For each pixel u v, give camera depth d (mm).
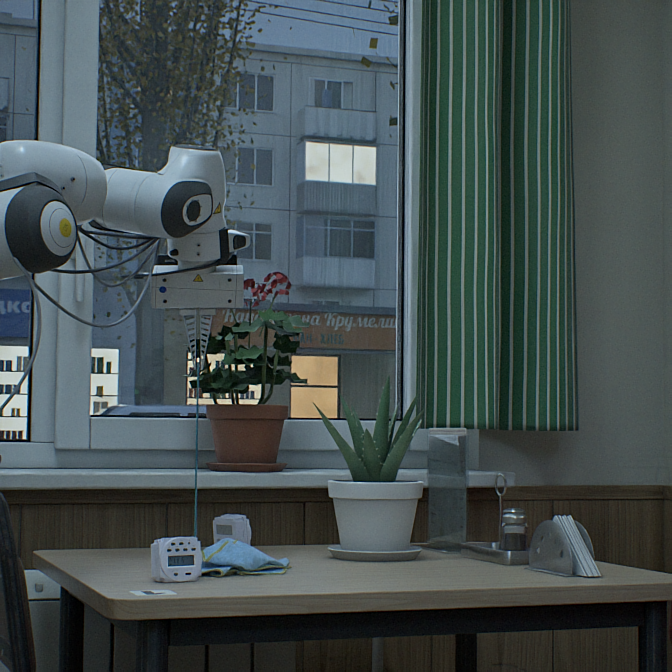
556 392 2594
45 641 2270
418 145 2795
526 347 2641
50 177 1706
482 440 2690
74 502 2416
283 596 1656
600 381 2784
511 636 2681
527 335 2641
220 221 2091
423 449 2760
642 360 2820
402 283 2804
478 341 2539
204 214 2023
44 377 2542
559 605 1828
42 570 2110
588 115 2811
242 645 2380
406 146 2816
